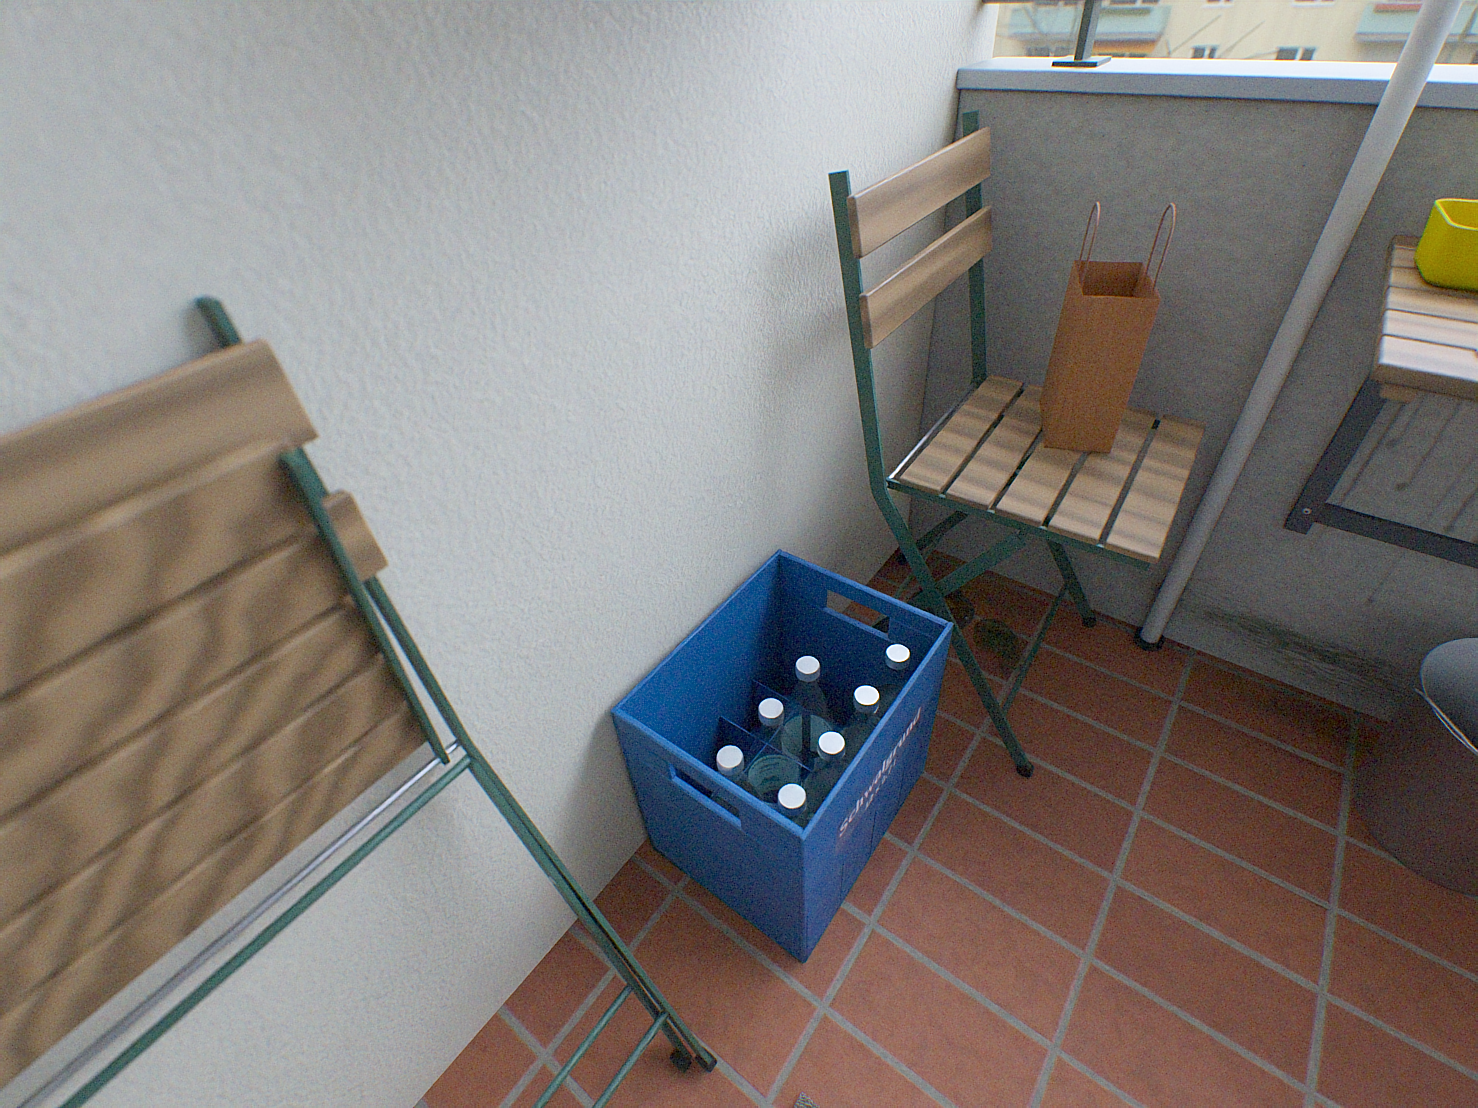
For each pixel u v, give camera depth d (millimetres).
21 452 316
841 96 782
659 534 802
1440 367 560
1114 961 886
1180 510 1143
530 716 733
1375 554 1001
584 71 516
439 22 425
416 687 597
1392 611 1029
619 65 538
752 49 645
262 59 362
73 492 335
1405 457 916
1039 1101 782
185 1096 552
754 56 650
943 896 962
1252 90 801
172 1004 515
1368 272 837
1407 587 999
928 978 886
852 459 1166
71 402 350
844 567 1315
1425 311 640
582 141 536
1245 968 869
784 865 753
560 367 599
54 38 301
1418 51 687
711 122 637
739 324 782
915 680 828
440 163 456
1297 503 1011
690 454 795
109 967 433
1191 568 1145
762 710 854
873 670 1035
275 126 378
